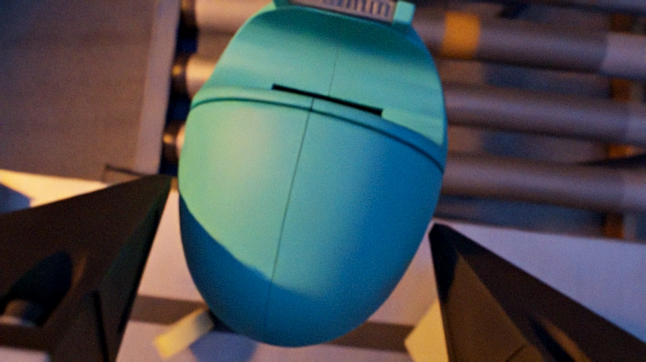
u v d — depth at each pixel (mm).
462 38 459
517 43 458
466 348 97
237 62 123
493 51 464
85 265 68
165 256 448
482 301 93
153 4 1357
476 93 455
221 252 94
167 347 391
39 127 1342
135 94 1344
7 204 452
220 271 95
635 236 1213
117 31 1353
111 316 75
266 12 108
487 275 99
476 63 1343
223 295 98
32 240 71
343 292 95
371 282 99
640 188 449
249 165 89
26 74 1349
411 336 438
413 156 96
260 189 88
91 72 1348
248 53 123
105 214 85
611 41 457
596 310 444
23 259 66
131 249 81
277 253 89
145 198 95
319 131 87
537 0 480
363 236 92
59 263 69
